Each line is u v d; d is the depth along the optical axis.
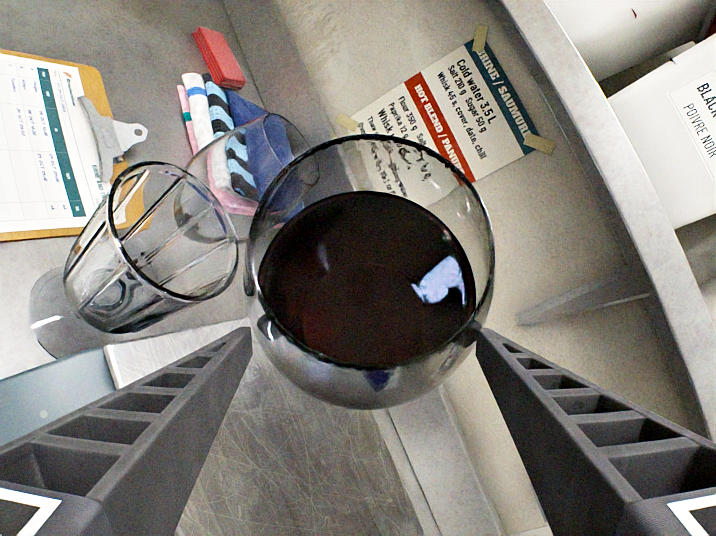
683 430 0.078
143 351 0.313
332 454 0.432
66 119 0.452
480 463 0.743
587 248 0.655
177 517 0.086
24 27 0.440
